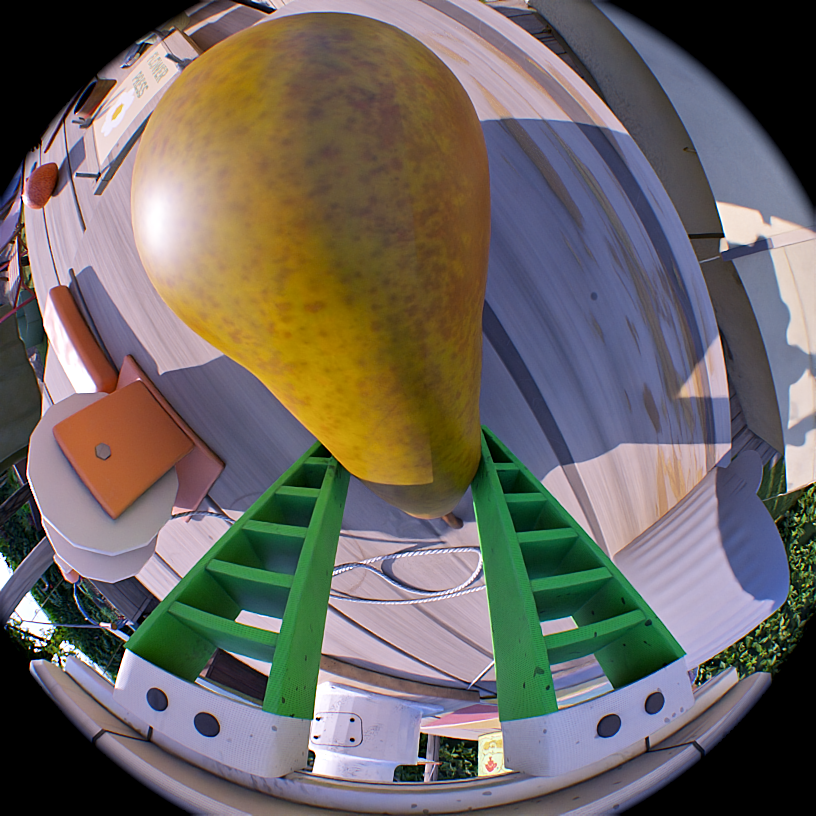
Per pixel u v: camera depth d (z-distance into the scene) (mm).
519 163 74
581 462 113
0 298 1000
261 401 115
